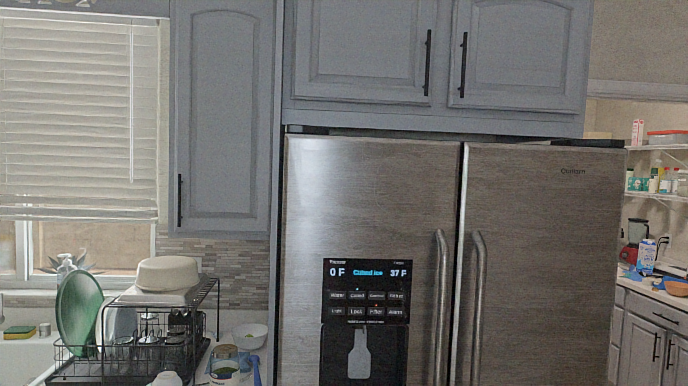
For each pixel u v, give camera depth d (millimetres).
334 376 1255
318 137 1094
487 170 1135
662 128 3643
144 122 1890
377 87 1309
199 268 1924
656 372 2837
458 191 1155
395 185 1118
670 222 3532
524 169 1143
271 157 1605
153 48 1863
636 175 3913
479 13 1317
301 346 1133
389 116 1341
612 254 1182
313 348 1136
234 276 1948
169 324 1711
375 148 1106
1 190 1871
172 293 1489
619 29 2005
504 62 1335
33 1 1517
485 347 1174
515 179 1143
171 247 1914
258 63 1579
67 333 1478
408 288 1142
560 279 1176
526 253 1162
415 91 1319
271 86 1582
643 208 3820
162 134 1878
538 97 1352
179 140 1570
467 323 1165
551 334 1187
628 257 3626
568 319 1187
